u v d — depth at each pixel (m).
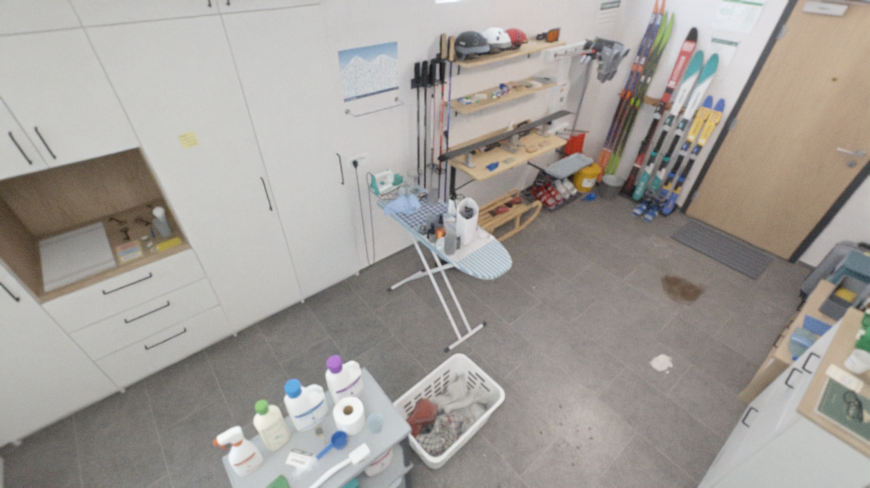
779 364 2.265
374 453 1.480
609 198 4.286
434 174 3.307
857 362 1.556
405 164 3.036
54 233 2.290
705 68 3.454
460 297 3.170
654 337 2.901
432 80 2.615
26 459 2.176
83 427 2.316
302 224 2.682
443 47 2.632
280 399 2.474
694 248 3.695
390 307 3.074
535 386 2.577
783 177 3.370
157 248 2.200
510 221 3.982
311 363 2.677
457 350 2.780
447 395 2.431
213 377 2.582
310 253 2.858
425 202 2.703
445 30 2.644
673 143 3.836
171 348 2.523
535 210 4.142
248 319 2.803
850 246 2.918
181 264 2.282
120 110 1.743
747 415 2.046
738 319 3.049
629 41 3.907
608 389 2.571
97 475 2.121
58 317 2.010
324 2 2.072
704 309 3.121
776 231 3.564
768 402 2.011
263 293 2.770
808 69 2.992
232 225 2.360
